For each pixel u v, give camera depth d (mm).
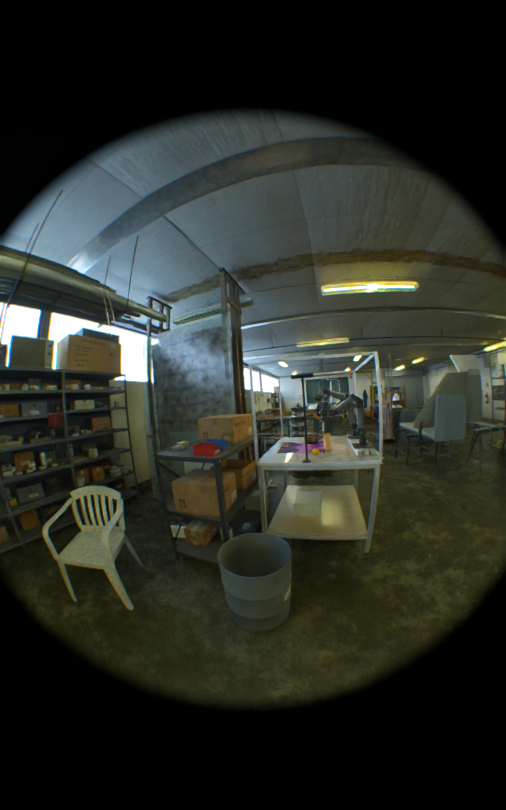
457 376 2326
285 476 2693
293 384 15620
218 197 1253
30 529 1358
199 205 1320
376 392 13609
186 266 2287
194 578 1346
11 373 1373
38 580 814
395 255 1919
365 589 1029
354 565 1316
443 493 1967
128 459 3436
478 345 5265
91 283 1237
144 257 1927
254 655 652
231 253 2139
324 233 1760
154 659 549
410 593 832
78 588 944
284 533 1637
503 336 3610
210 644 729
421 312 3588
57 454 2143
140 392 3831
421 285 2488
